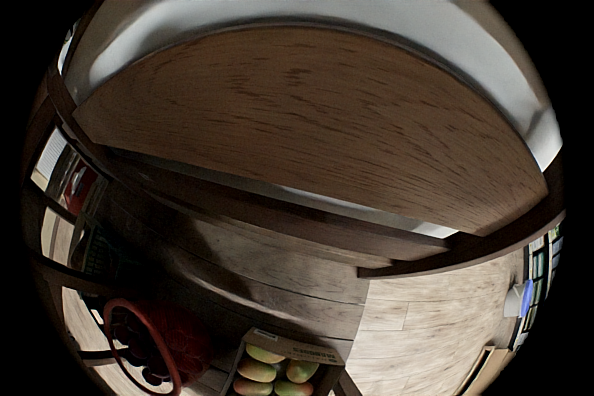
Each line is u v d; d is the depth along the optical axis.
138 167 0.215
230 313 0.426
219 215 0.346
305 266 0.501
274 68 0.051
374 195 0.104
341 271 0.489
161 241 0.526
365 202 0.115
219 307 0.433
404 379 0.315
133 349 0.153
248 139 0.091
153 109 0.082
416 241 0.158
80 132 0.144
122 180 0.312
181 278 0.469
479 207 0.070
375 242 0.187
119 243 0.450
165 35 0.072
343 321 0.413
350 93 0.052
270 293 0.462
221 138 0.096
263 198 0.186
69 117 0.096
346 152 0.080
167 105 0.077
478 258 0.098
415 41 0.052
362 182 0.096
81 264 0.306
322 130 0.072
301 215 0.177
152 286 0.440
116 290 0.275
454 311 0.443
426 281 0.552
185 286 0.467
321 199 0.256
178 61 0.050
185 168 0.301
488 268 0.498
